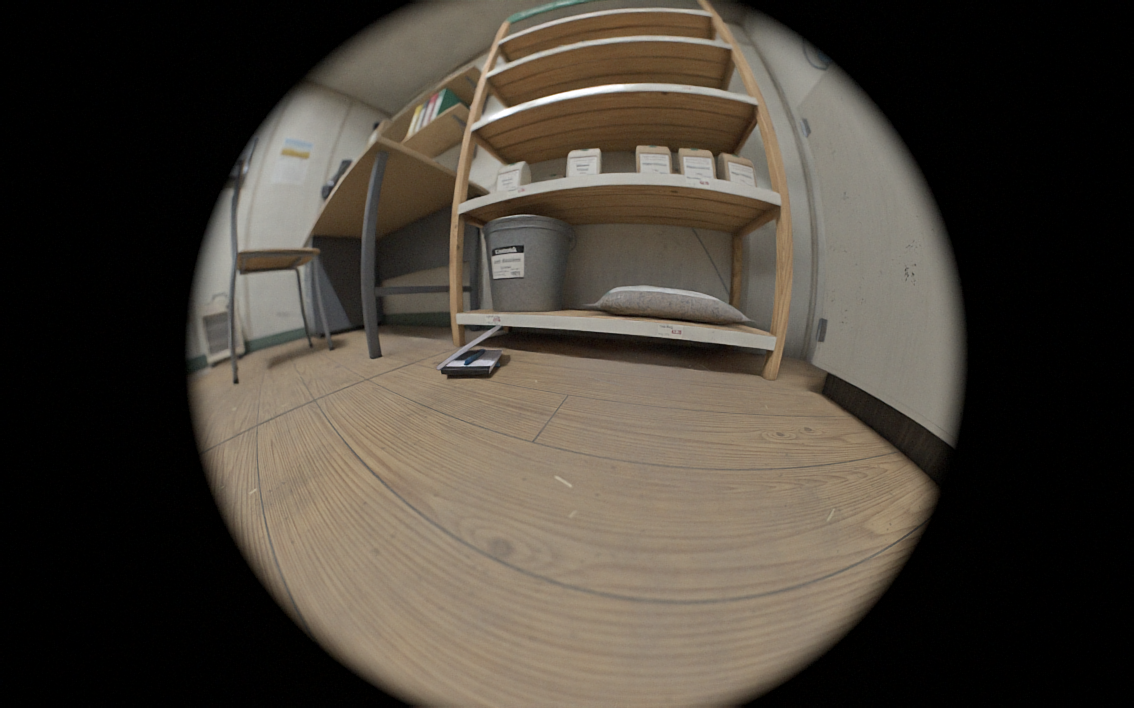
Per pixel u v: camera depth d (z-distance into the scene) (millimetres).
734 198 386
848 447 146
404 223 971
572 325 542
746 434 236
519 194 486
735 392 373
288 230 536
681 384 421
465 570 87
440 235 944
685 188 408
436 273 1074
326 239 713
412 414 265
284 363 367
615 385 415
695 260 715
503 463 201
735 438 231
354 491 114
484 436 242
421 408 285
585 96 362
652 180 393
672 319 586
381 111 721
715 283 714
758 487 146
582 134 559
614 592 82
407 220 940
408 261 1059
